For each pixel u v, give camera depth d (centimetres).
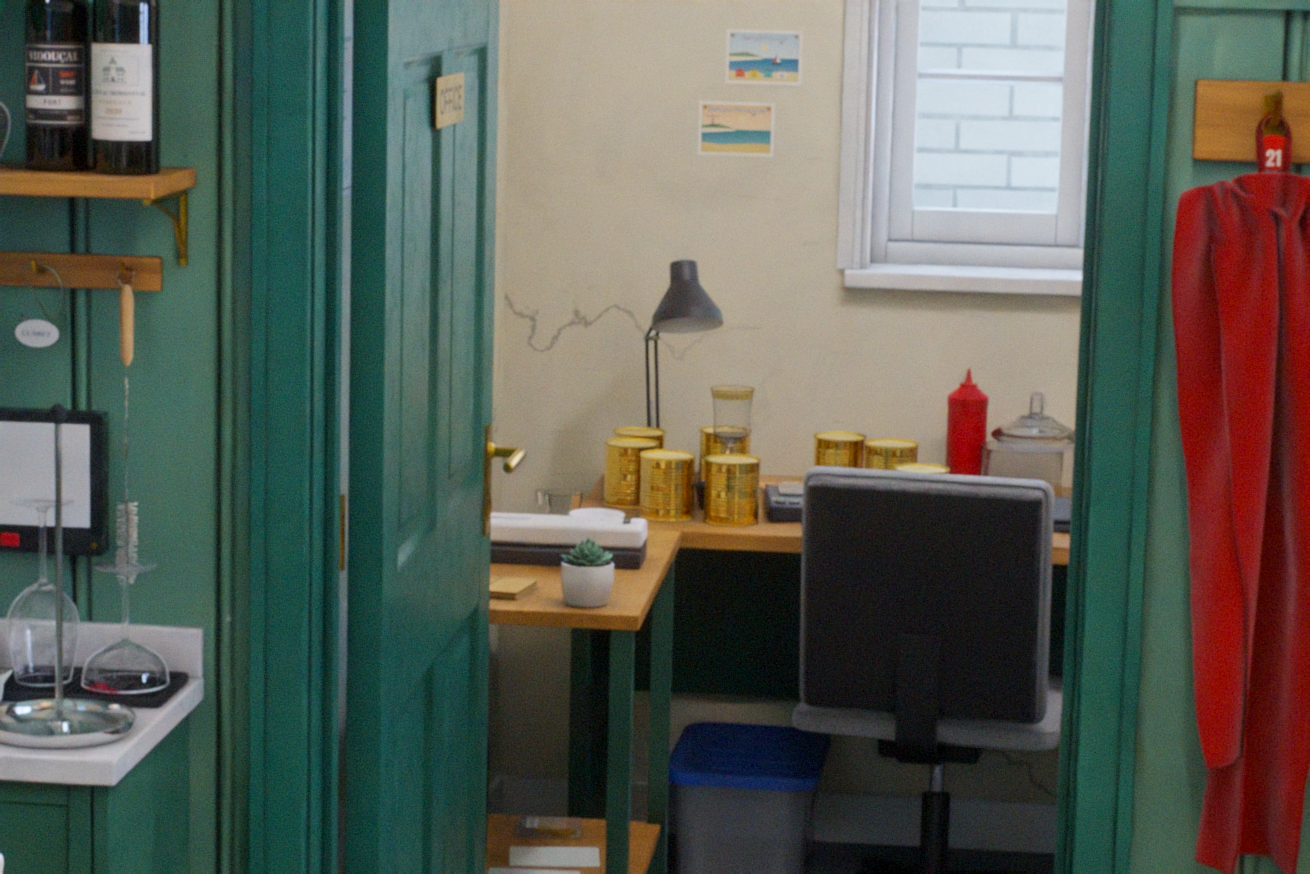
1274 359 346.0
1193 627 352.3
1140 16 350.2
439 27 413.5
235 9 363.5
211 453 371.4
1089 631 361.6
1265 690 360.2
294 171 362.8
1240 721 352.1
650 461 569.4
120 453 372.5
